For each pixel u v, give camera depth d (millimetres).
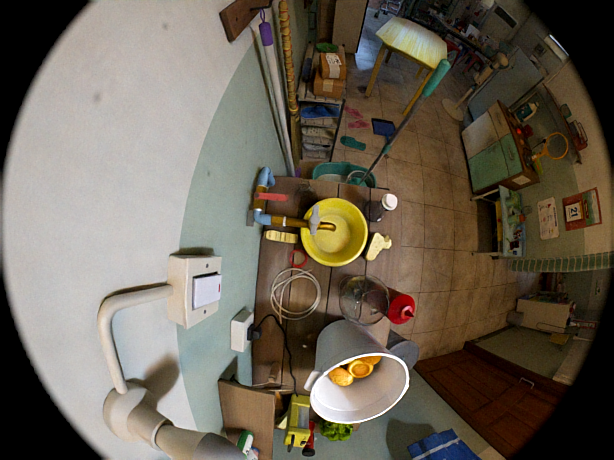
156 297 135
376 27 1976
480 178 1301
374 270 579
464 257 1394
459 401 548
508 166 904
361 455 332
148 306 134
